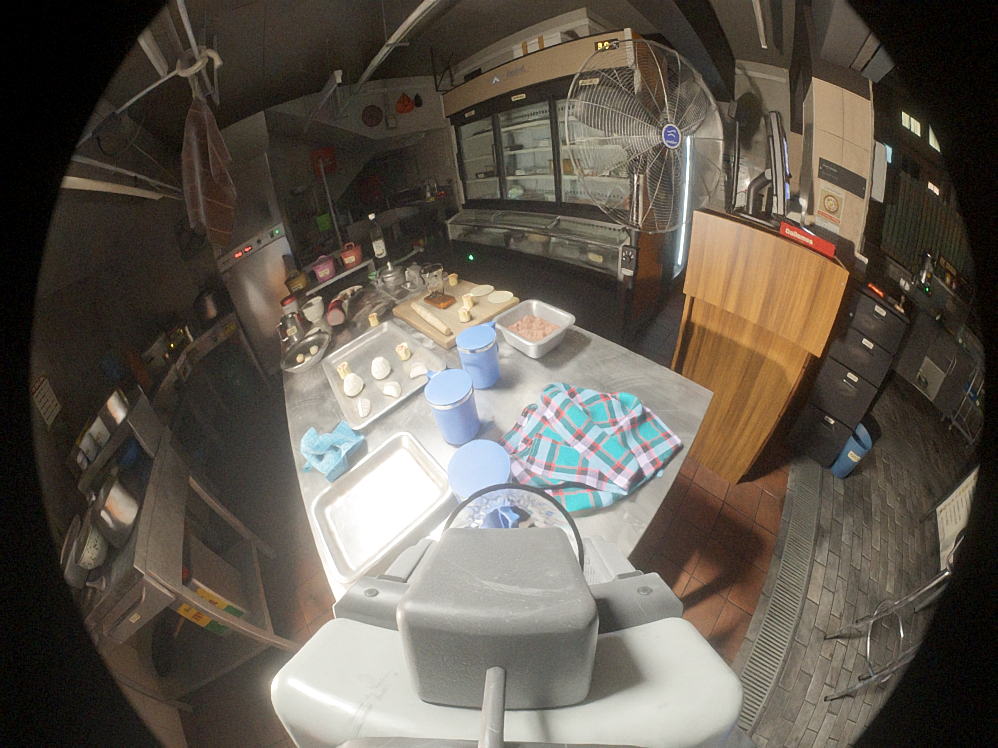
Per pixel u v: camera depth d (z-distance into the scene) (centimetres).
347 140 257.7
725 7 61.8
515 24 152.1
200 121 39.7
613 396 55.1
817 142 55.1
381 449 51.3
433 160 361.1
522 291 235.9
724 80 121.1
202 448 139.0
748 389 93.0
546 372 65.5
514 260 231.2
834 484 88.8
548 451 47.6
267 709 46.7
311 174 277.0
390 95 238.3
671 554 99.1
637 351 204.2
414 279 114.7
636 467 41.4
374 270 144.4
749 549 88.3
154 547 29.6
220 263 149.9
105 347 64.8
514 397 60.7
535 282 219.2
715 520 104.1
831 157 52.5
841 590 49.3
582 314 198.2
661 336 215.2
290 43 81.9
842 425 82.3
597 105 73.3
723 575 84.7
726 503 108.5
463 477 35.6
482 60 209.2
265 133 166.1
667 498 118.9
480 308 87.7
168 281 143.1
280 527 122.7
